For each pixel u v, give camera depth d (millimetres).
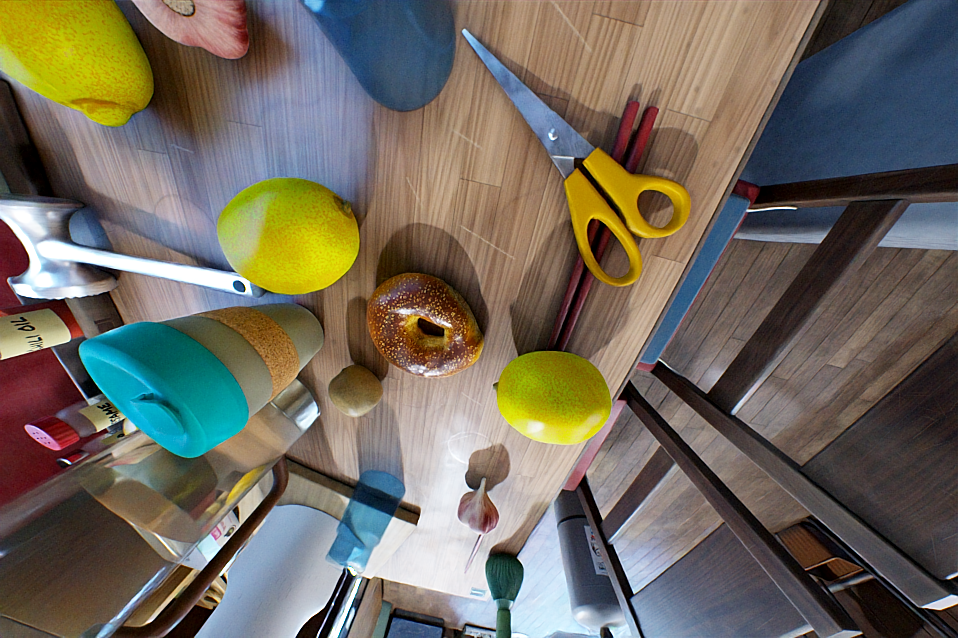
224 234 124
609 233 163
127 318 246
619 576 488
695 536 1464
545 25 126
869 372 895
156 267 190
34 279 177
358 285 203
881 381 906
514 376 166
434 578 446
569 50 130
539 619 2313
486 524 254
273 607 258
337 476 327
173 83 152
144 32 141
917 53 271
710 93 131
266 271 133
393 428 273
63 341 220
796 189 312
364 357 235
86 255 184
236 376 136
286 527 320
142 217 195
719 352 924
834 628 205
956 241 276
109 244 210
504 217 171
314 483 315
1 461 381
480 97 143
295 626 268
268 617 251
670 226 146
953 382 182
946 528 172
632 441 1159
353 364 240
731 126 136
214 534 369
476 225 175
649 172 151
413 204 173
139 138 169
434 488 315
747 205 334
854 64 332
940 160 255
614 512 538
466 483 303
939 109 255
